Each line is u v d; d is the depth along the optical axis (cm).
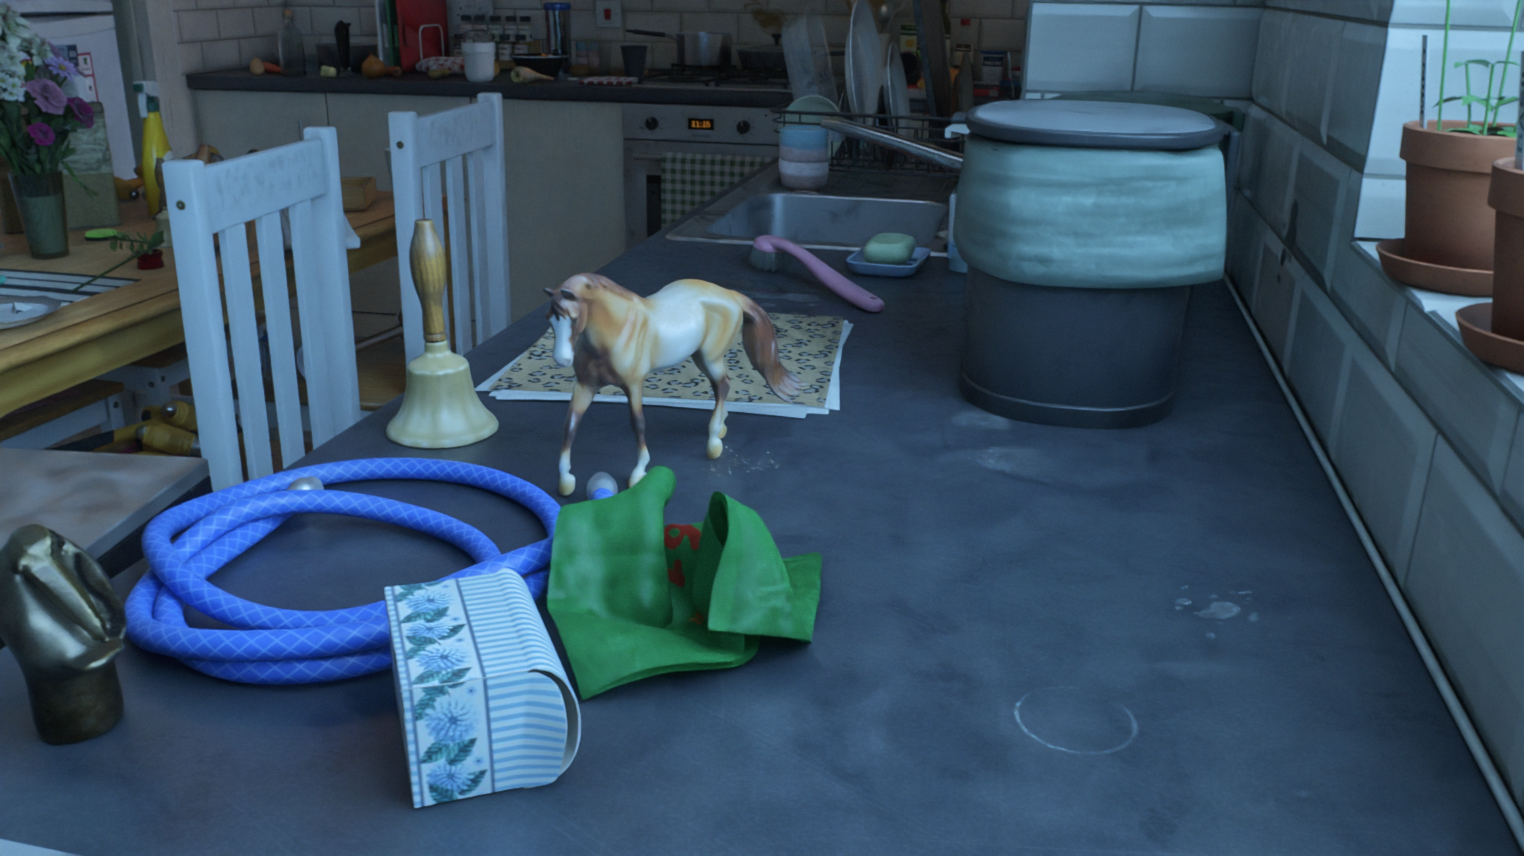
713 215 175.0
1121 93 131.5
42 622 52.2
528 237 391.5
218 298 167.5
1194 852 49.1
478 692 50.2
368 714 57.5
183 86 396.9
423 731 49.9
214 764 53.7
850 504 81.1
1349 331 86.5
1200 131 88.4
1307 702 59.4
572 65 406.3
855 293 128.3
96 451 197.2
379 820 50.4
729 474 85.6
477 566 65.4
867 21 213.9
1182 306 95.2
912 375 107.2
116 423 248.3
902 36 391.4
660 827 50.2
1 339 170.5
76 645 52.7
